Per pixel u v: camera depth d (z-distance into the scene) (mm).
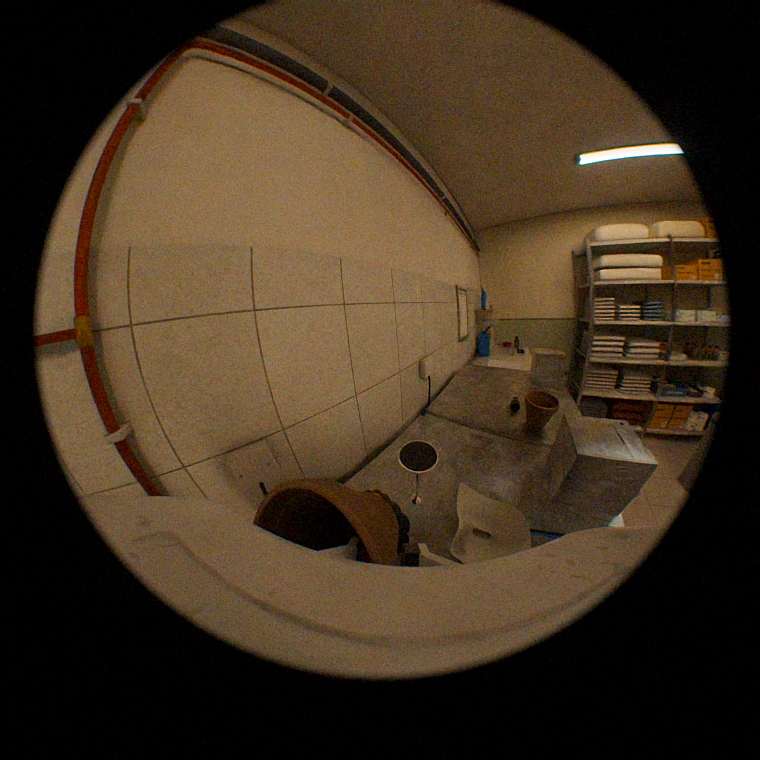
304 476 281
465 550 124
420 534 170
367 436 434
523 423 382
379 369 468
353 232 392
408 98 374
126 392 77
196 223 146
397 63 212
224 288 192
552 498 145
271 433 243
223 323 194
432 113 446
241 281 211
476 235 1847
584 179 537
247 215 206
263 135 180
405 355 569
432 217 788
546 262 1318
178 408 134
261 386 238
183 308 147
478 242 1853
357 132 364
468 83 258
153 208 89
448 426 463
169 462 104
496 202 1174
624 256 552
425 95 352
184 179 111
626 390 628
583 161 386
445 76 248
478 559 105
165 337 128
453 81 264
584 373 925
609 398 800
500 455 302
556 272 1259
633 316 636
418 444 232
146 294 104
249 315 225
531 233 1358
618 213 584
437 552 134
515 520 136
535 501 161
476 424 443
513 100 270
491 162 719
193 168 115
